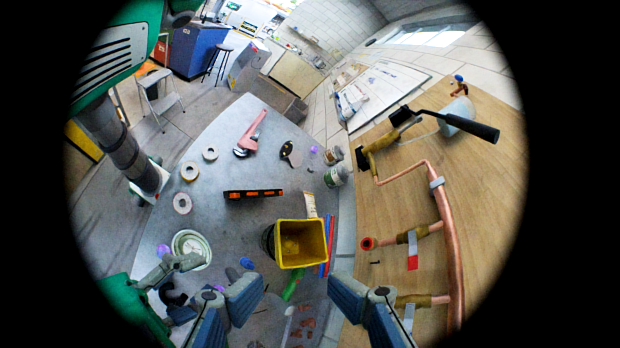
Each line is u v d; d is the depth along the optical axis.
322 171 0.591
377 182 0.284
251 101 0.503
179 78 1.058
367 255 0.219
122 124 0.112
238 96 1.715
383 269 0.161
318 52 2.296
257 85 2.167
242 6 2.338
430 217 0.139
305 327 0.157
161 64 0.797
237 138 0.384
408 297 0.060
